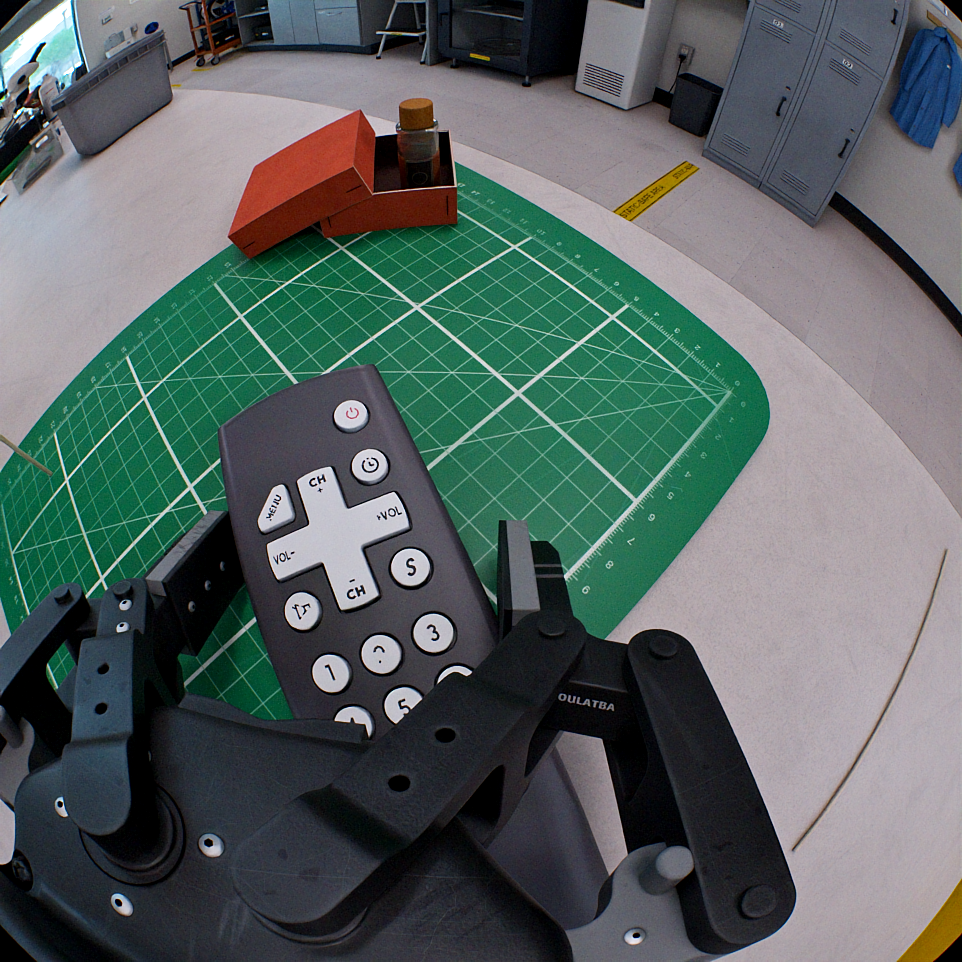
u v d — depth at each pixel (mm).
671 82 1690
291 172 162
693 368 159
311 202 157
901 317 1353
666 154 1594
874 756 107
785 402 160
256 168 180
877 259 1499
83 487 135
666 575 134
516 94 1764
